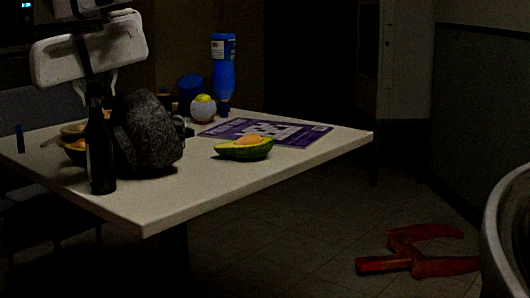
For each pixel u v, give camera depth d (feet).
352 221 8.173
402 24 9.016
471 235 7.500
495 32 6.923
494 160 7.169
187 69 11.726
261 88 14.088
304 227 7.956
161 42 10.931
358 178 10.289
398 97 9.392
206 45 12.078
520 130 6.405
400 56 9.179
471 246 7.122
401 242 6.833
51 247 6.945
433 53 9.234
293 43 18.710
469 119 7.977
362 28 10.295
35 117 5.216
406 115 9.509
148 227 2.285
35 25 10.444
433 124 9.489
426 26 9.074
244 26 13.054
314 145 3.618
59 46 2.257
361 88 10.330
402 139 11.120
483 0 7.182
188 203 2.519
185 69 11.675
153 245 7.229
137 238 7.435
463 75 8.117
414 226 7.332
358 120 10.880
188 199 2.573
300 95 19.543
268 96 18.036
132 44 2.524
